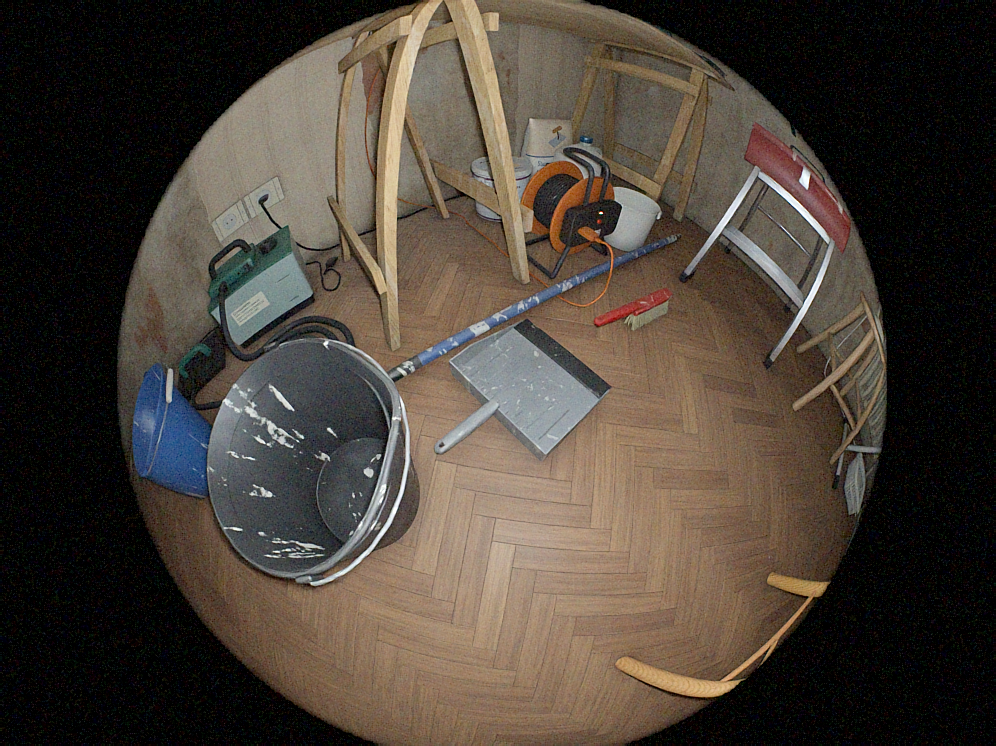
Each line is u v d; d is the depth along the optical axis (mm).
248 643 220
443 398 566
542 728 222
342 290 720
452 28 189
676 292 751
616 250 833
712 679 212
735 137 563
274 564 194
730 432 533
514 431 513
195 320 584
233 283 498
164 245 300
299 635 296
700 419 551
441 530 444
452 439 464
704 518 443
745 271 873
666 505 463
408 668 303
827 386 432
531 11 220
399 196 852
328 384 378
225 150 293
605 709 240
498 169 443
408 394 568
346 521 435
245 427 303
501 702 271
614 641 336
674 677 191
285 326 627
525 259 657
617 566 412
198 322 600
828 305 582
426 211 928
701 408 564
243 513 243
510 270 757
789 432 526
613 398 574
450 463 504
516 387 578
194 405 479
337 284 726
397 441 285
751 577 355
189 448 341
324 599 354
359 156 647
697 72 314
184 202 283
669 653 301
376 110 545
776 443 513
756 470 483
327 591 364
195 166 218
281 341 616
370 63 377
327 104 430
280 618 306
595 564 416
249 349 620
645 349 639
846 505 350
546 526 452
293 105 354
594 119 959
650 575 398
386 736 154
